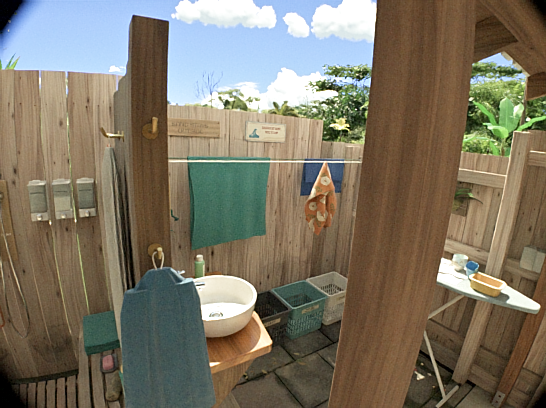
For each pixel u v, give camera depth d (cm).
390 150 32.9
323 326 250.2
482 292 143.6
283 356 211.6
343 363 42.2
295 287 261.2
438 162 31.0
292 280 263.6
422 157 29.6
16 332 147.9
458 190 191.2
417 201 30.7
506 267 165.5
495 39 89.8
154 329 75.4
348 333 41.0
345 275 289.0
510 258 164.7
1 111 125.1
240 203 199.1
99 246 168.0
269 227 235.7
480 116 2919.6
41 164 142.0
